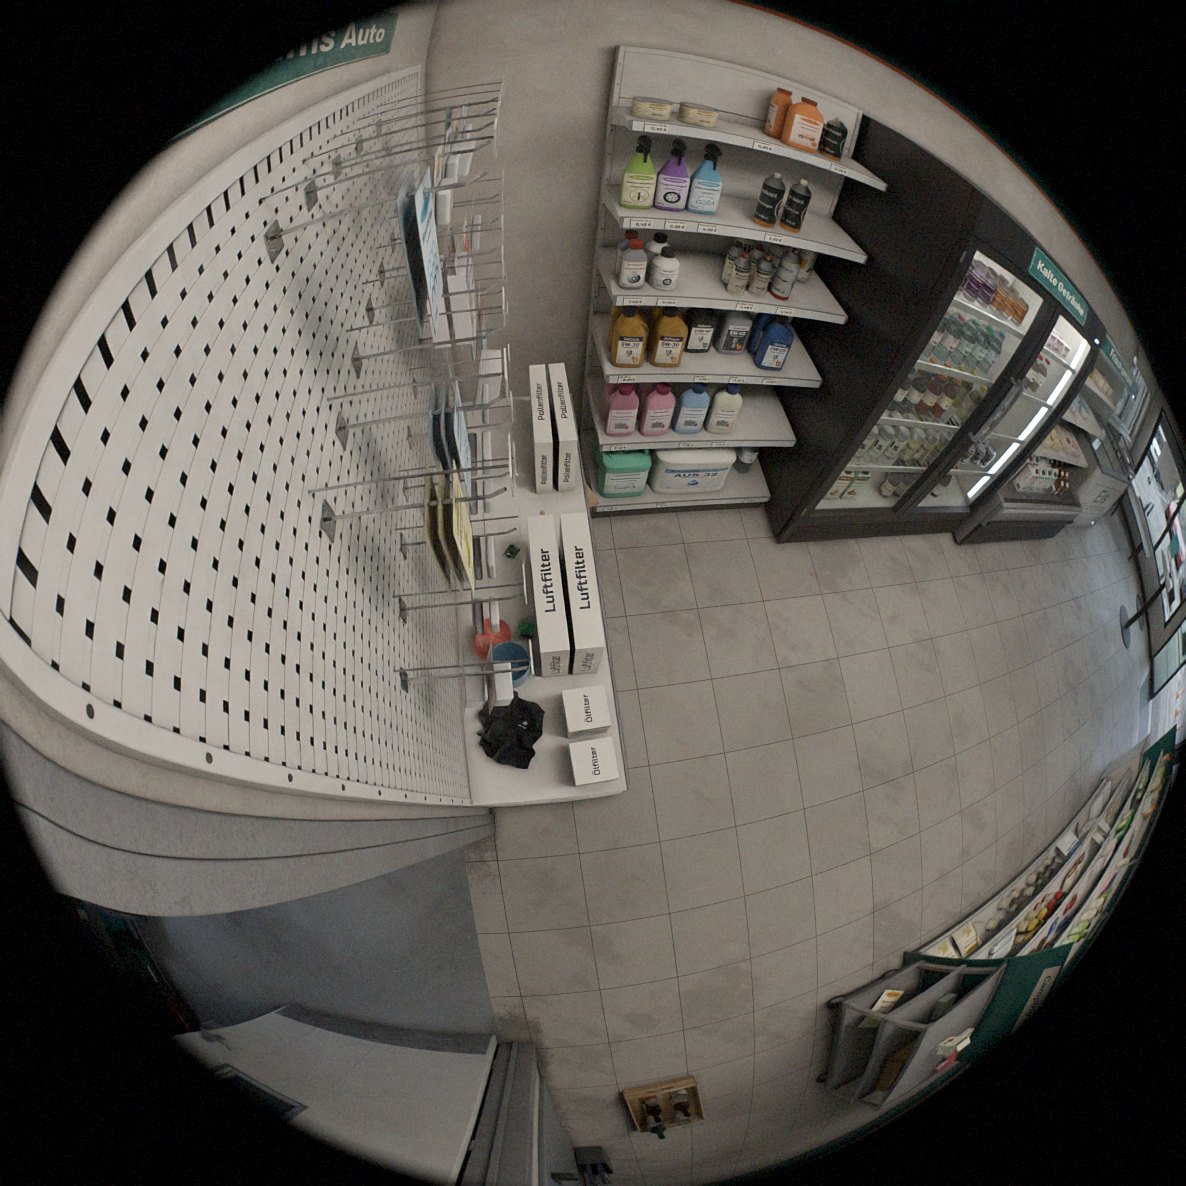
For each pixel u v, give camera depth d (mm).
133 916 1104
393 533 686
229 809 284
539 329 1844
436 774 777
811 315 1425
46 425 66
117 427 135
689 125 861
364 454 560
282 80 102
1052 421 1432
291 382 345
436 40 503
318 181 302
